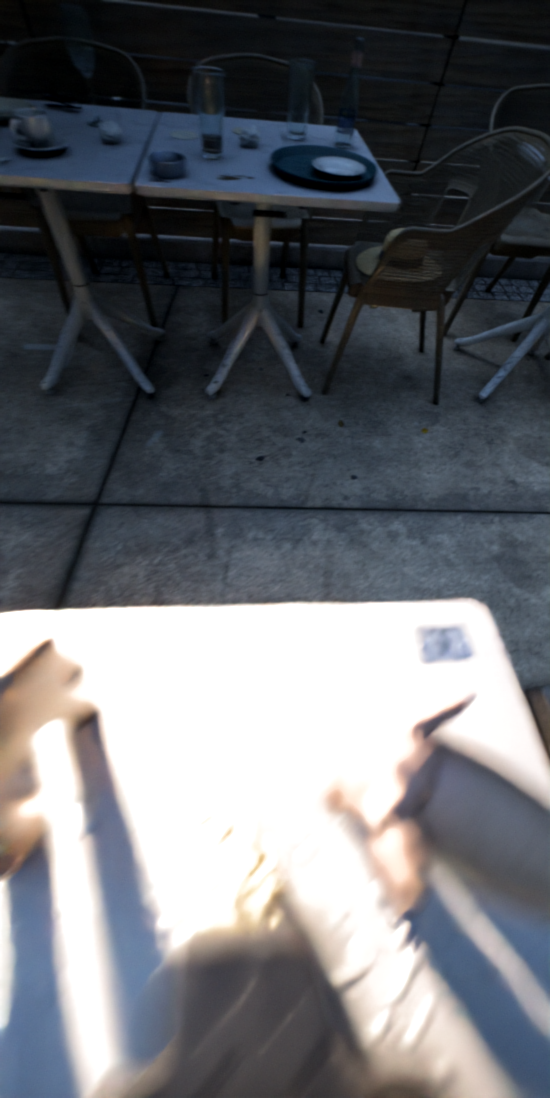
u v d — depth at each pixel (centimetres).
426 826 17.1
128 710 30.1
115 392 158.9
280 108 156.3
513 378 183.9
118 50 138.4
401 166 190.1
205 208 201.2
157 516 127.6
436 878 25.9
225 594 114.5
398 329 200.2
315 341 189.0
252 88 151.3
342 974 8.2
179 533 124.7
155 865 25.3
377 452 150.8
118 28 148.7
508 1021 22.7
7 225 203.4
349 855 26.3
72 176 88.2
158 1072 7.4
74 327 144.1
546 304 226.2
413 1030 22.2
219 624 34.3
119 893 24.5
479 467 150.3
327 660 33.3
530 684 106.5
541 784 29.4
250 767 28.7
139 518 126.7
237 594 114.8
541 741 98.9
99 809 26.7
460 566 125.4
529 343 159.5
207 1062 7.4
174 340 181.2
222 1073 7.3
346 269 142.1
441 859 17.3
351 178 98.0
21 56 138.0
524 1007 23.1
